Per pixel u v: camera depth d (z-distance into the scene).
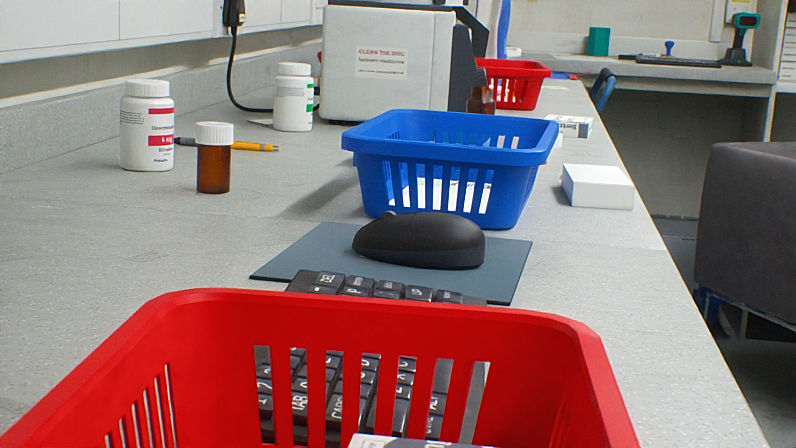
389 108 1.649
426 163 0.977
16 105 1.167
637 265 0.891
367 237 0.846
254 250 0.865
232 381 0.467
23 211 0.955
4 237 0.861
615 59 3.947
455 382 0.463
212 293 0.467
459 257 0.824
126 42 1.356
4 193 1.024
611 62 3.746
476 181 0.974
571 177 1.149
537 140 1.195
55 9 1.153
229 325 0.468
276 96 1.559
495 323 0.463
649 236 1.004
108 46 1.301
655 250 0.949
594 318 0.735
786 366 3.675
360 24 1.628
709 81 3.748
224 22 1.727
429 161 0.975
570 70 3.742
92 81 1.380
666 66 3.706
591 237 0.985
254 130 1.553
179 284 0.758
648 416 0.568
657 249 0.956
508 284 0.797
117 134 1.416
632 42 4.173
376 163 0.985
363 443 0.445
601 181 1.133
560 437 0.423
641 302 0.782
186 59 1.743
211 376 0.465
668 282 0.842
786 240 3.085
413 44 1.630
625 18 4.177
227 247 0.869
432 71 1.636
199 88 1.749
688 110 4.213
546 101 2.237
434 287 0.777
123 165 1.182
